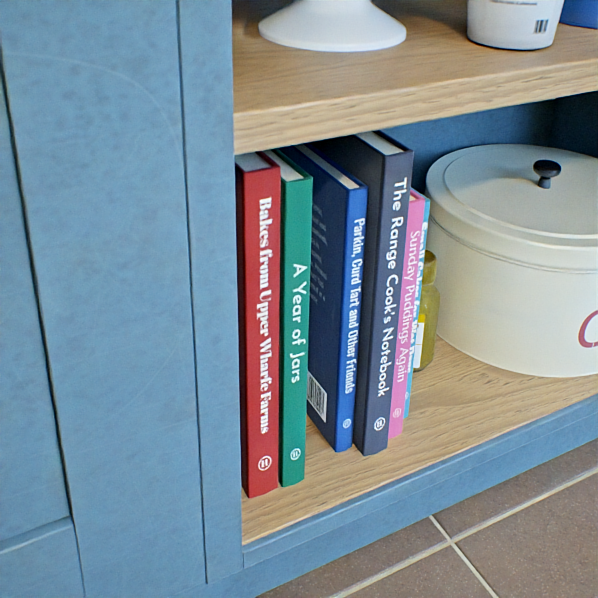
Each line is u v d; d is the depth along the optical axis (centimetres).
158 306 43.2
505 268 70.9
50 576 47.2
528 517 77.1
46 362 42.5
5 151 36.3
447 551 73.2
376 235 55.3
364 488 61.0
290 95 44.8
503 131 93.5
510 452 79.6
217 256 44.2
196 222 42.5
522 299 71.3
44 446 44.0
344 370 60.8
